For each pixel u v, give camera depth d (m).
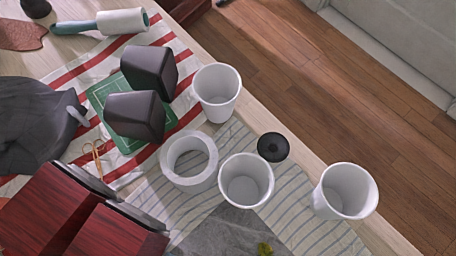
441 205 1.435
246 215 0.572
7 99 0.623
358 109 1.610
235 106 0.658
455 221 1.410
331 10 1.846
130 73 0.574
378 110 1.610
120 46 0.708
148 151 0.615
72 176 0.440
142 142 0.619
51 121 0.618
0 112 0.621
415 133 1.565
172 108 0.652
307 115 1.591
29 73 0.677
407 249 0.559
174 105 0.655
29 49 0.697
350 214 0.526
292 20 1.820
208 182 0.547
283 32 1.787
